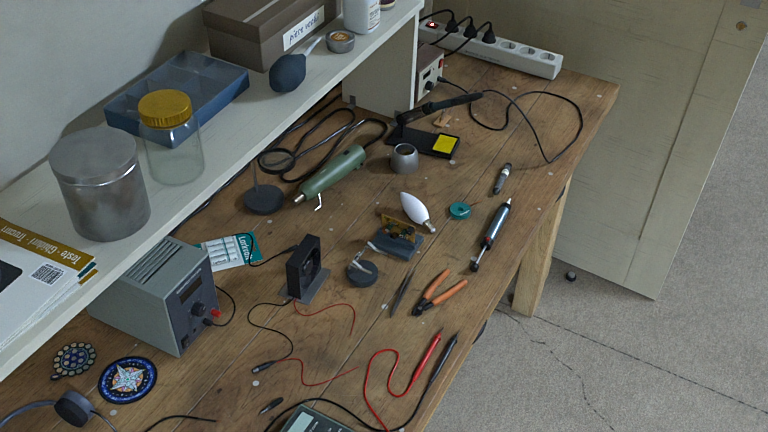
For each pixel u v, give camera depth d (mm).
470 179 1540
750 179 2839
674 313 2334
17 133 1052
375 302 1287
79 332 1222
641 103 2004
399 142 1615
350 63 1295
